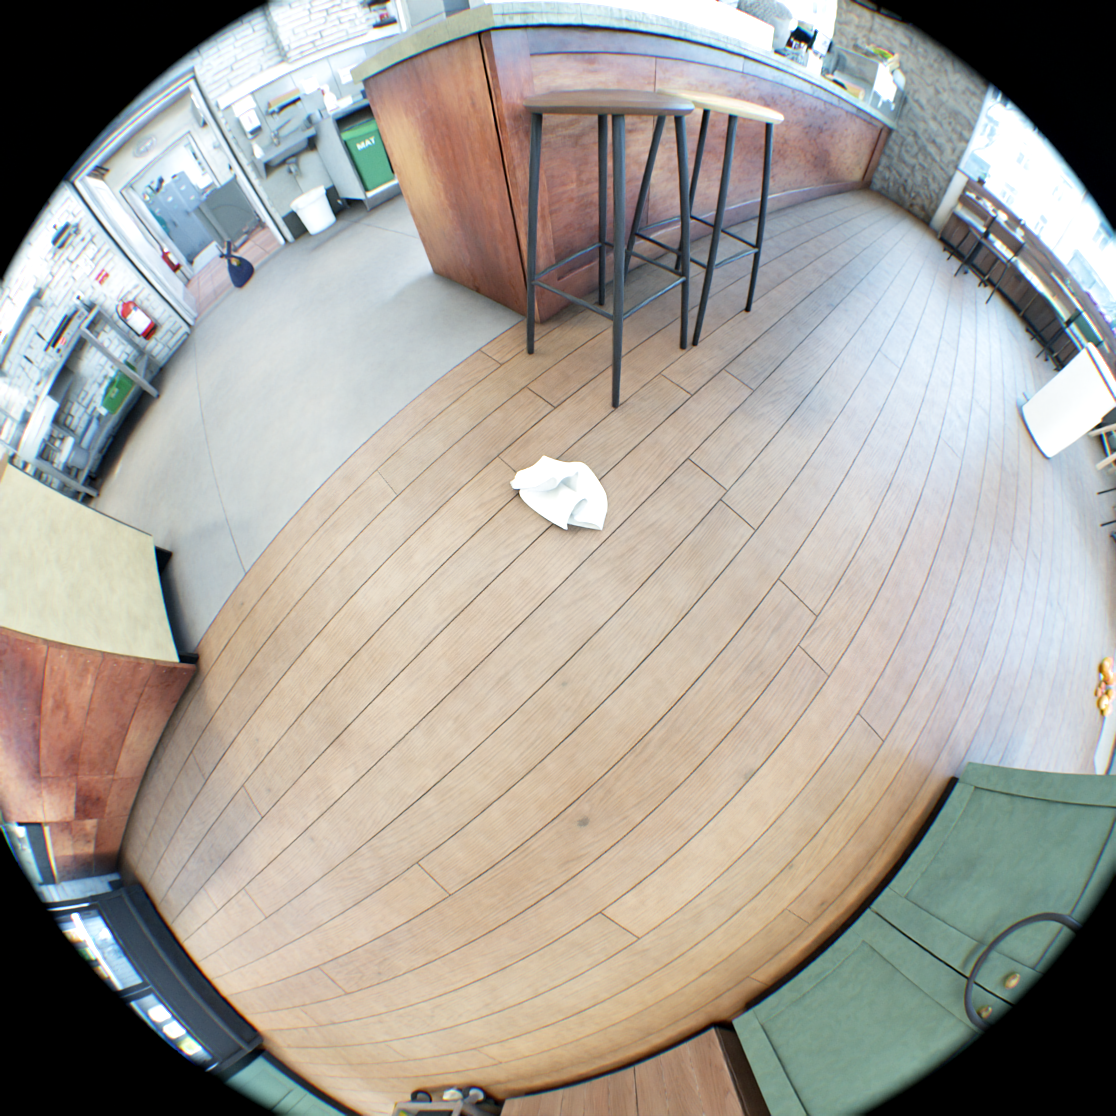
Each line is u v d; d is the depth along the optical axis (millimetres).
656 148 553
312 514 931
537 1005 499
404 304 1182
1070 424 577
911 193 1487
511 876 641
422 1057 368
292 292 1385
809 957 467
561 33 233
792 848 608
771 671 740
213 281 1891
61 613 316
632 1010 478
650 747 716
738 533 835
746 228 1273
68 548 403
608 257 1013
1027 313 1151
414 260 1298
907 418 911
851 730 678
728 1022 417
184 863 579
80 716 348
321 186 1411
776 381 962
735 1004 446
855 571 787
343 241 1521
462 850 663
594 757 717
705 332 1031
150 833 597
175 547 960
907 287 1169
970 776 480
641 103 274
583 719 742
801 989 353
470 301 1144
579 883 629
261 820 673
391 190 1627
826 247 1244
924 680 683
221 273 1916
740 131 739
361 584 859
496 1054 404
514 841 668
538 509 874
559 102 288
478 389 1006
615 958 552
